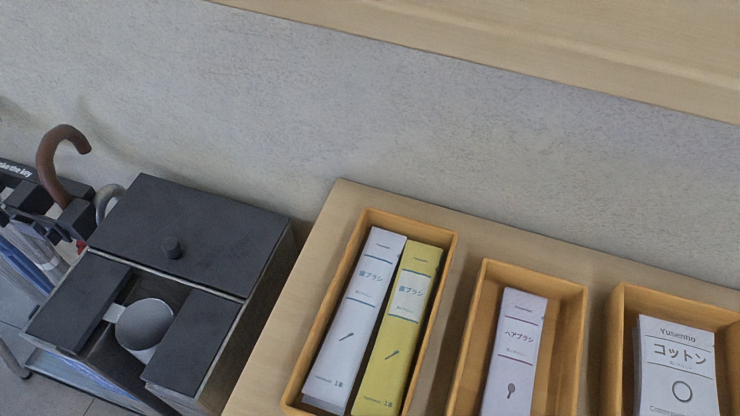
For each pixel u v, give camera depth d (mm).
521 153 503
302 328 520
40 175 671
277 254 698
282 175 678
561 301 539
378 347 483
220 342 610
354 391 480
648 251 559
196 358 598
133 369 871
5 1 573
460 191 582
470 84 455
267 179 699
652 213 510
